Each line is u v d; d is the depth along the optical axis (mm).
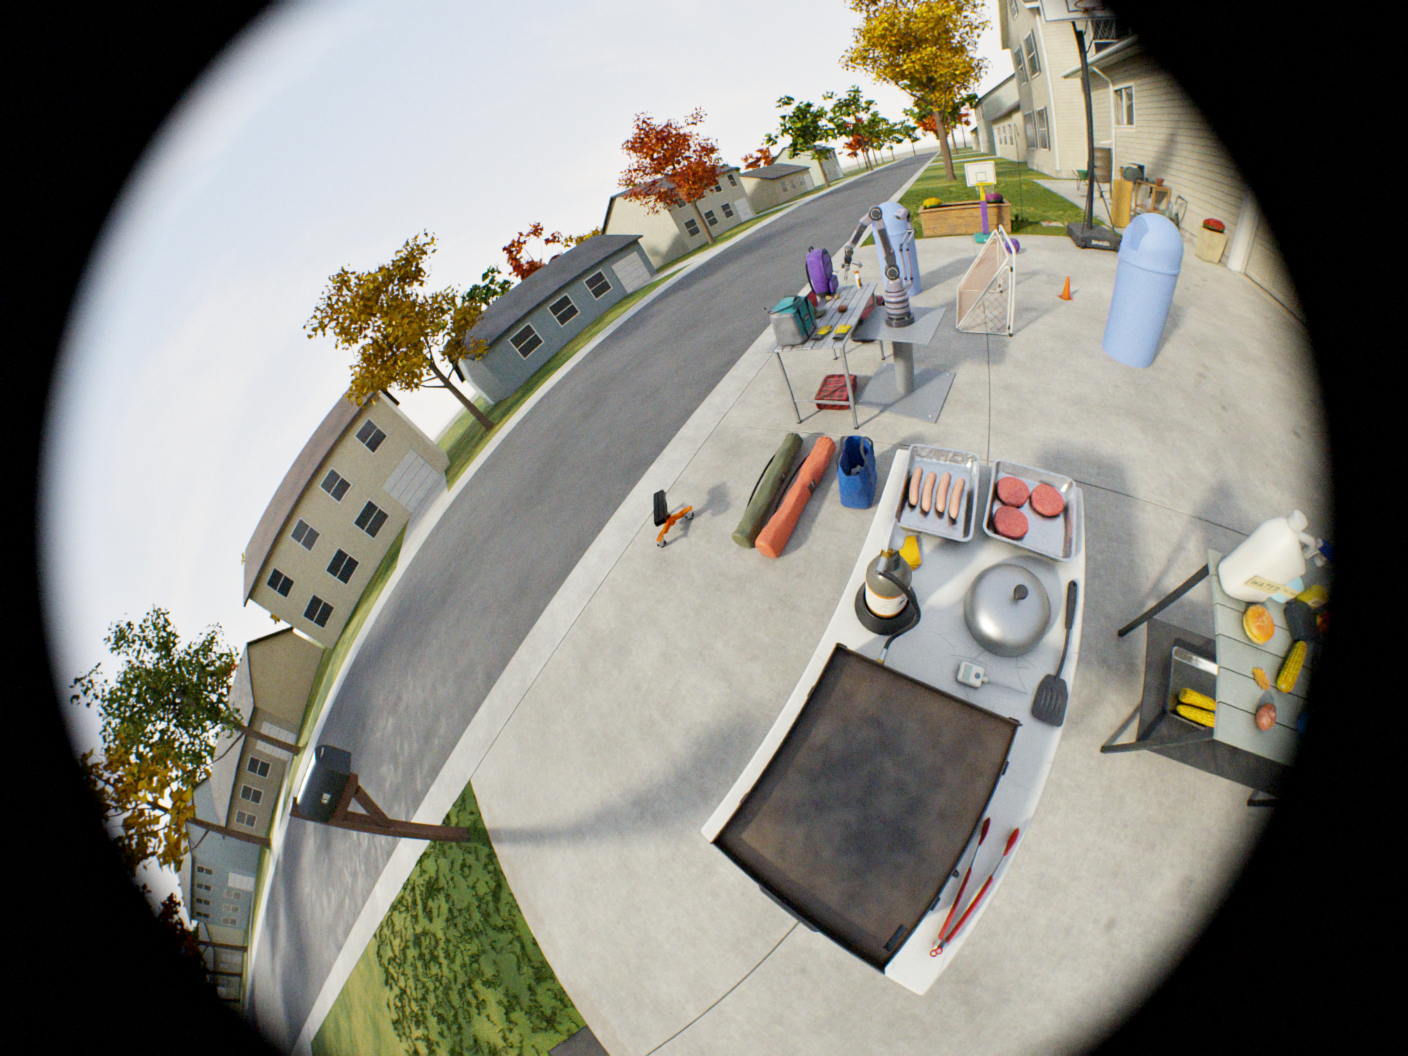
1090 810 352
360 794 937
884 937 214
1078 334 1242
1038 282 1731
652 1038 420
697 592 1896
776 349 1837
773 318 1680
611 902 960
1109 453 862
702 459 2655
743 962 618
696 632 1736
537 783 1564
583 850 1190
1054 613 418
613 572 2382
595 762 1510
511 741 1862
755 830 424
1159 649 352
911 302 2572
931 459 797
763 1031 372
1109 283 1151
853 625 686
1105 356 1031
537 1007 568
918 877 254
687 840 1066
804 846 372
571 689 1908
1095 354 1094
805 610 1497
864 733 445
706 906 835
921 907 220
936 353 1987
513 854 1287
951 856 248
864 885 286
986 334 1806
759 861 385
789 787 449
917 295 2599
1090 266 1372
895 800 351
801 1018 375
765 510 1894
